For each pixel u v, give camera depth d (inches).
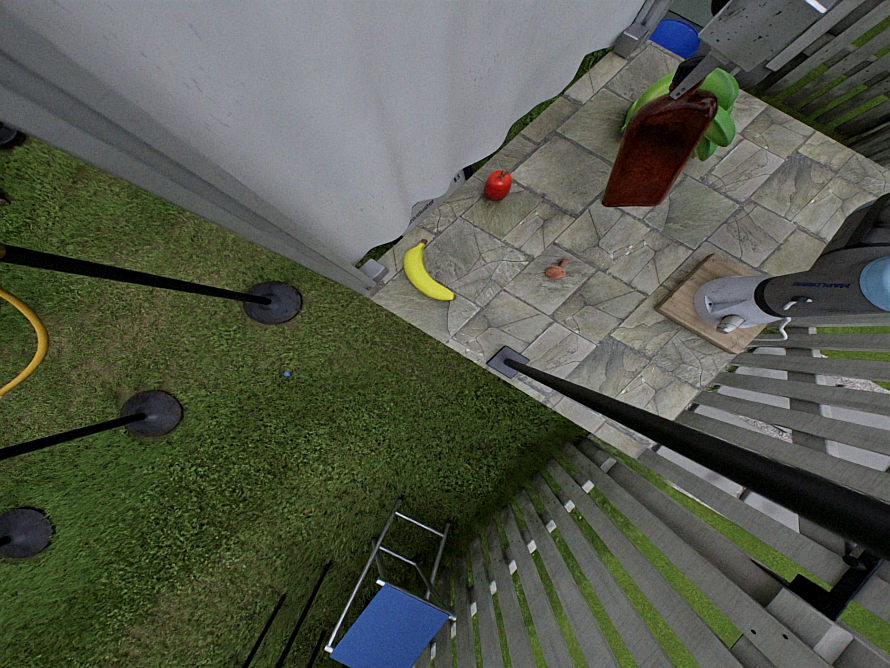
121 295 51.77
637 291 19.97
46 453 49.48
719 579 21.31
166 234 53.11
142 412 48.38
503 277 19.99
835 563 19.14
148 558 47.50
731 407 33.10
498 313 19.77
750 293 16.36
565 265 19.58
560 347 19.61
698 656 19.19
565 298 19.89
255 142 8.31
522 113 20.58
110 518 48.95
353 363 51.29
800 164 20.83
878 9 39.94
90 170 54.03
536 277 20.00
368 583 48.39
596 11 15.75
